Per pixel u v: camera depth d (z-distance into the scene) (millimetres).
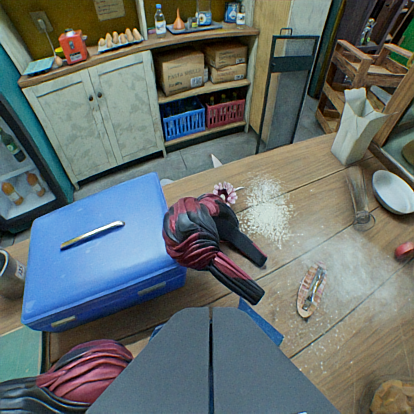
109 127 1435
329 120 2134
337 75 2093
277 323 303
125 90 1313
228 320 82
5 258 305
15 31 1056
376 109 1796
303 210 416
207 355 63
